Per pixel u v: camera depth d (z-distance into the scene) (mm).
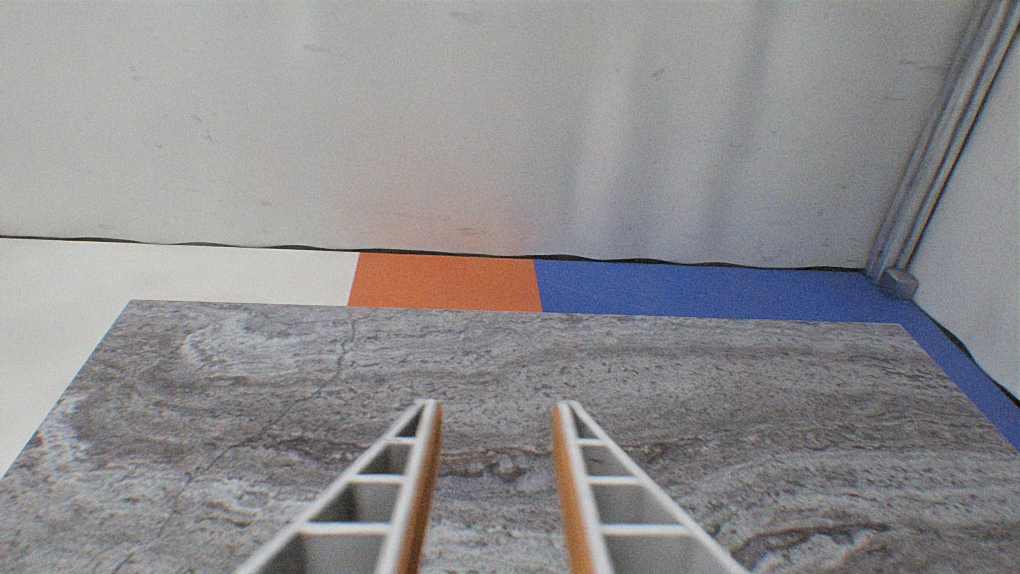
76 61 653
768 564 470
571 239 807
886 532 503
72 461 492
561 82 701
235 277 714
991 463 575
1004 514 528
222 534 452
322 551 97
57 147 698
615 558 98
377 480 111
